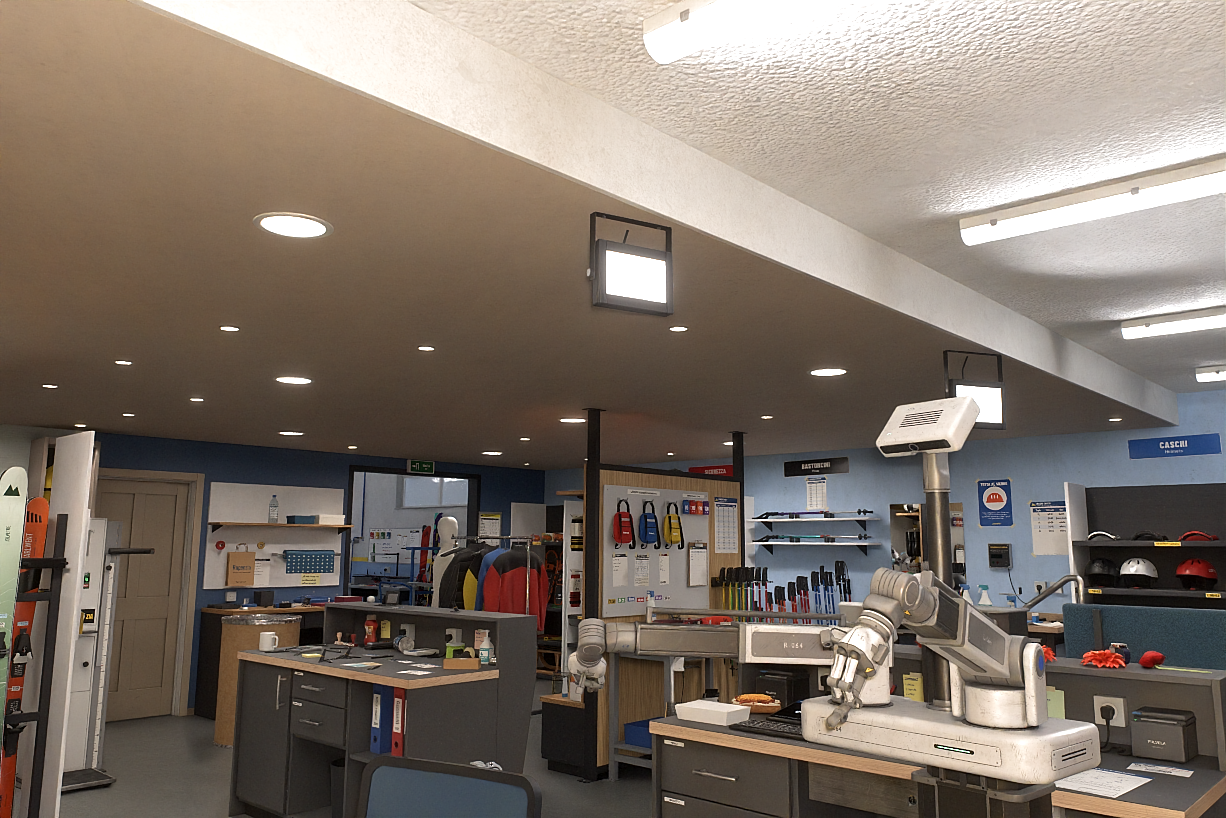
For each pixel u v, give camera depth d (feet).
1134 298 14.186
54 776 14.346
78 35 5.533
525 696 15.222
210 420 22.907
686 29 6.488
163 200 8.193
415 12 6.585
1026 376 16.325
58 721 14.506
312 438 26.689
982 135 8.612
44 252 9.687
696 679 22.184
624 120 8.181
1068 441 24.407
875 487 27.898
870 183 9.766
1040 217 10.208
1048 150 8.928
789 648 7.090
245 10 5.626
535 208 8.328
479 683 14.564
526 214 8.481
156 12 5.288
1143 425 22.707
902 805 8.606
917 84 7.671
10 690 14.780
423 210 8.397
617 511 20.429
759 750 9.573
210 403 20.112
